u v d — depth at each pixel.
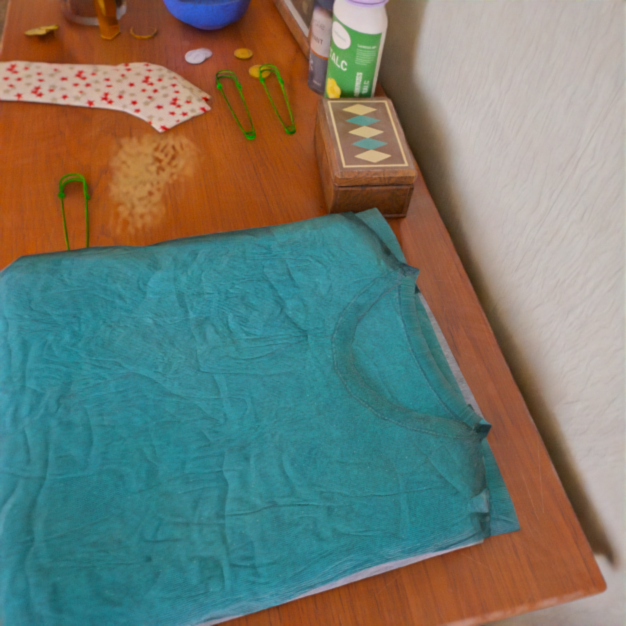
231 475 0.370
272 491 0.367
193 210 0.560
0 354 0.391
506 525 0.372
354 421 0.404
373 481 0.378
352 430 0.399
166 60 0.702
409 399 0.421
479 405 0.465
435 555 0.389
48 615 0.308
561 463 0.473
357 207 0.560
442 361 0.444
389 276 0.478
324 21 0.620
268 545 0.347
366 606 0.371
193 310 0.431
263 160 0.613
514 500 0.422
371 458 0.388
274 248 0.470
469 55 0.541
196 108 0.645
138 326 0.419
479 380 0.479
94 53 0.696
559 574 0.394
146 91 0.652
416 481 0.382
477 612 0.376
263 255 0.465
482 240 0.559
